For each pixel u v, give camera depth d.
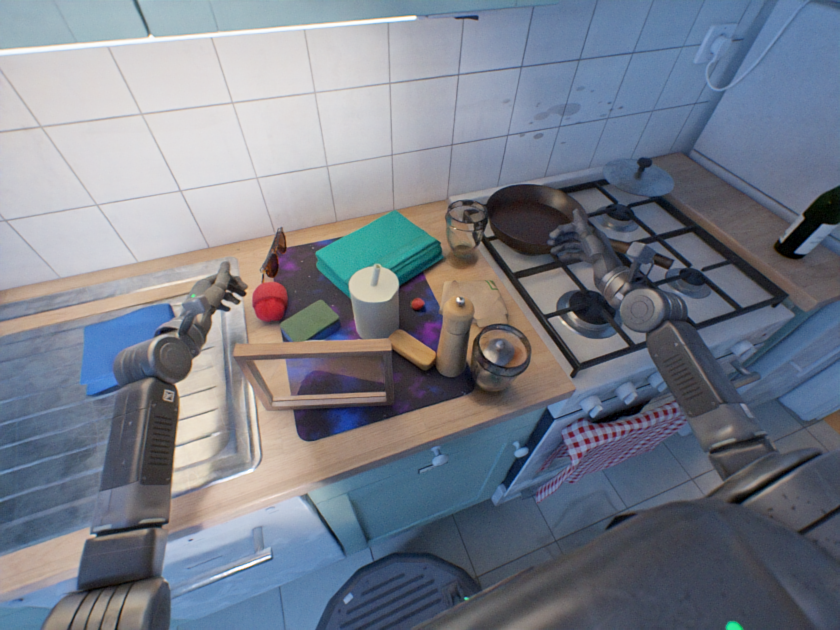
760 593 0.126
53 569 0.513
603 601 0.124
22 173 0.682
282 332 0.757
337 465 0.604
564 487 1.455
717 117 1.121
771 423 1.632
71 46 0.414
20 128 0.637
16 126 0.633
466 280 0.861
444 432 0.641
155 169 0.751
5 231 0.739
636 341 0.817
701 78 1.052
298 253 0.899
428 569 1.071
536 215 1.007
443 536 1.346
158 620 0.393
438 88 0.826
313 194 0.905
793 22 0.915
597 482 1.469
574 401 0.768
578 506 1.415
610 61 0.920
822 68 0.889
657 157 1.214
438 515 1.241
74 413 0.654
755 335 0.880
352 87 0.766
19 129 0.638
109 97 0.648
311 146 0.822
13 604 0.573
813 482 0.183
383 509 0.986
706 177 1.146
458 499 1.207
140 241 0.844
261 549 0.695
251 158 0.798
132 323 0.745
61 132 0.659
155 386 0.502
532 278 0.929
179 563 0.716
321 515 0.875
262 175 0.831
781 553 0.159
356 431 0.639
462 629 0.123
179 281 0.841
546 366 0.725
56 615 0.364
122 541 0.416
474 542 1.336
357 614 1.007
